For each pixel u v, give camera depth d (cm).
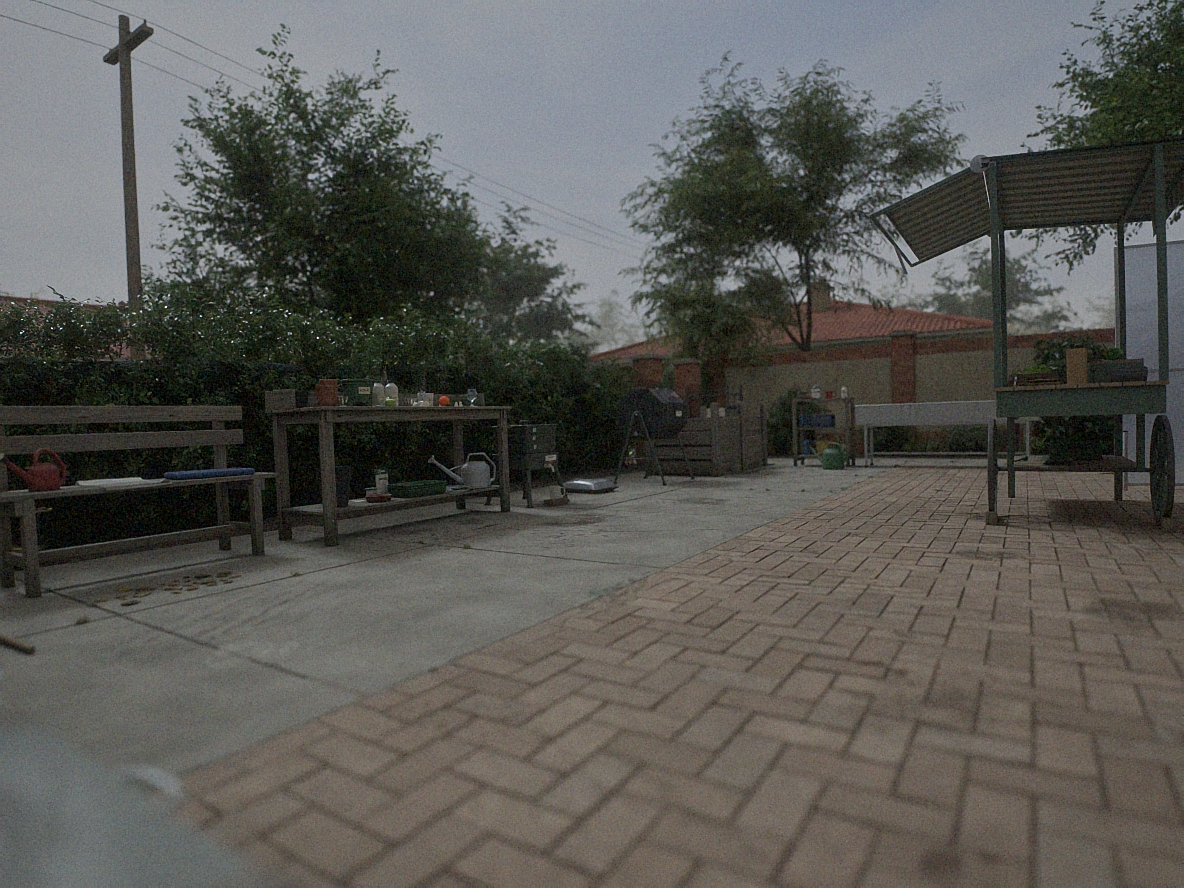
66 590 294.1
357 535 431.1
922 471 755.4
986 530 371.0
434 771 131.1
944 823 107.4
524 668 186.6
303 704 164.8
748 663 184.3
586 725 149.6
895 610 227.7
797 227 1199.0
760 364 1246.7
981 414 765.4
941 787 118.2
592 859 102.6
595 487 631.8
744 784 122.6
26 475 288.0
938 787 118.2
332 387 403.6
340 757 137.6
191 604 265.5
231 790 124.9
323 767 133.7
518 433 556.8
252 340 528.7
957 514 433.1
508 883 97.5
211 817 115.6
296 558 358.3
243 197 1281.5
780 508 493.7
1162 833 100.4
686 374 1145.2
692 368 1141.3
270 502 533.3
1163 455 356.1
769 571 293.7
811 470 822.3
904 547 336.3
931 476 692.6
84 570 338.3
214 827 112.6
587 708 158.5
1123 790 113.0
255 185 1292.2
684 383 1148.1
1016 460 441.1
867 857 100.4
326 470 390.5
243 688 176.0
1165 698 148.0
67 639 221.2
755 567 302.3
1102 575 261.2
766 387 1243.1
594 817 114.1
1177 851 95.7
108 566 347.7
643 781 125.3
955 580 264.3
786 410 1144.9
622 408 726.0
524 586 281.6
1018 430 780.5
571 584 282.4
